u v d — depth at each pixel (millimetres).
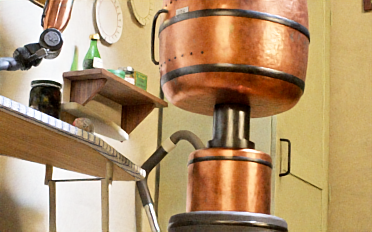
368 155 4093
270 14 2506
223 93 2502
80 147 2544
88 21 3378
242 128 2574
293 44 2542
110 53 3501
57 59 3190
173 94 2577
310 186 3900
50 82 2587
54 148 2572
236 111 2577
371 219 4027
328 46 4198
